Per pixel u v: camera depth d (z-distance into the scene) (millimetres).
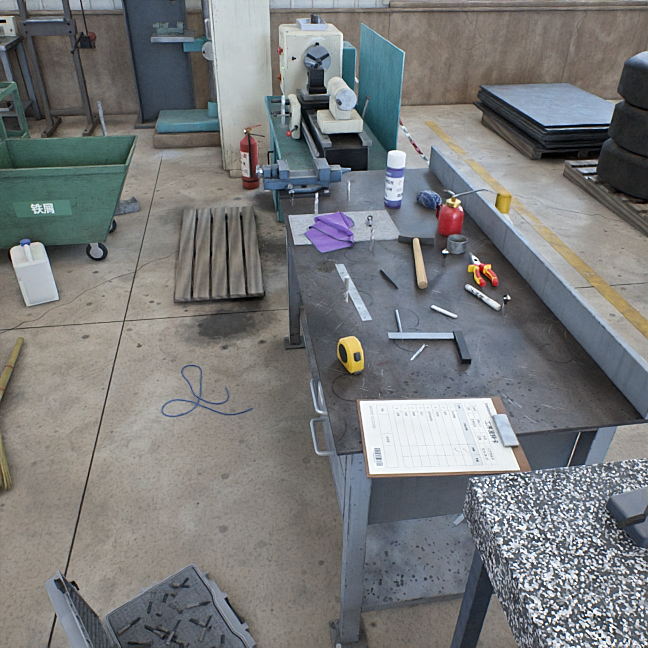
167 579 1813
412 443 1211
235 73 4370
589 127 5003
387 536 1795
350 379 1385
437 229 2068
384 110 3103
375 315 1612
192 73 6010
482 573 1168
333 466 1601
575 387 1369
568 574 942
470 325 1576
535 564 956
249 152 4415
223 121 4550
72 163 3726
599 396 1343
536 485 1090
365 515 1387
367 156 2833
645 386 1269
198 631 1680
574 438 1424
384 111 3104
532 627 885
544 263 1659
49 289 3191
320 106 3234
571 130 4957
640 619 882
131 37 5659
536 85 6193
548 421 1274
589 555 970
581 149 5093
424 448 1200
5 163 3558
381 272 1801
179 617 1713
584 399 1334
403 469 1154
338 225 2010
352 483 1316
